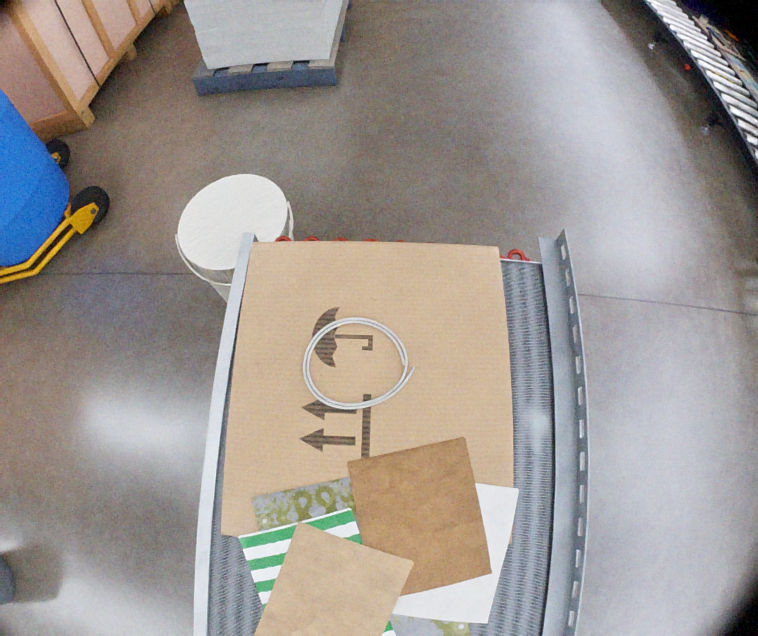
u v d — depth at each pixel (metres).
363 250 0.695
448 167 1.529
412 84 1.718
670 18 1.801
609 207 1.457
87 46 1.553
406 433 0.590
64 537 1.083
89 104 1.857
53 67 1.345
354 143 1.586
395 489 0.561
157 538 1.097
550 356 0.629
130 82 1.887
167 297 1.379
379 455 0.580
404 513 0.547
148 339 1.327
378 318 0.654
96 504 1.130
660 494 1.071
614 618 0.937
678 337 1.257
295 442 0.592
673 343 1.250
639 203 1.466
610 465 1.124
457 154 1.552
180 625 0.994
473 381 0.613
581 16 2.065
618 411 1.182
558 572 0.502
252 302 0.669
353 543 0.535
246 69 1.636
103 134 1.732
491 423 0.590
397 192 1.491
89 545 1.078
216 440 0.597
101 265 1.444
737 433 1.108
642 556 1.004
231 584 0.524
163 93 1.806
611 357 1.246
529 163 1.534
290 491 0.565
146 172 1.599
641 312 1.297
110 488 1.151
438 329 0.643
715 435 1.117
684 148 1.602
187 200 1.525
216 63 1.634
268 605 0.510
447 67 1.769
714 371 1.201
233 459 0.585
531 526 0.540
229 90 1.746
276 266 0.691
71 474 1.164
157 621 0.995
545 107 1.664
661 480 1.088
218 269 1.025
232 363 0.644
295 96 1.712
